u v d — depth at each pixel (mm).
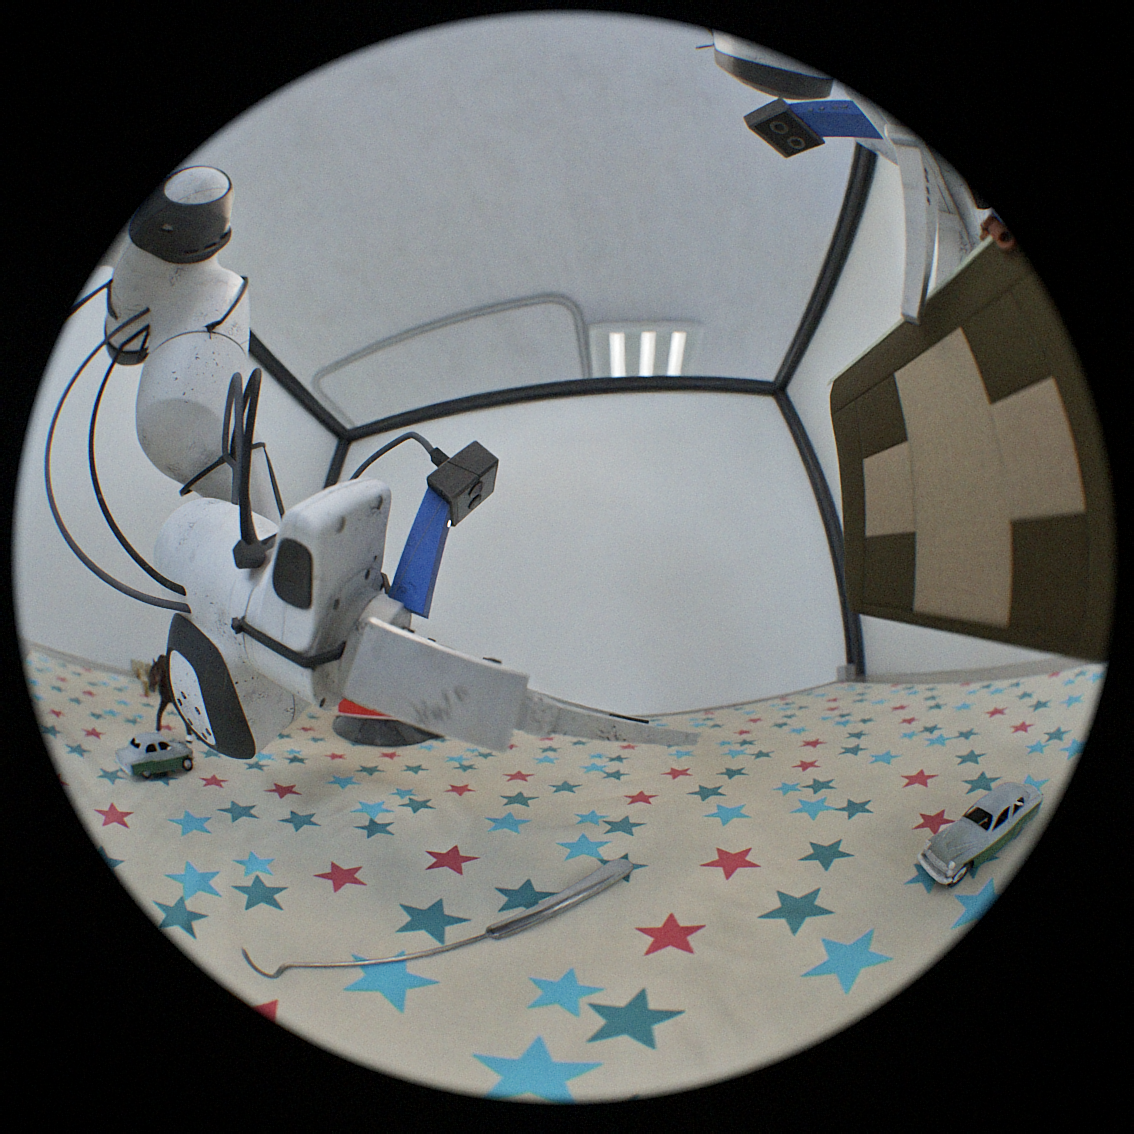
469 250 921
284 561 94
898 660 430
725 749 341
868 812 103
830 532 688
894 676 417
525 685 116
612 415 894
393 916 71
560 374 1748
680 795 236
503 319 1335
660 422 868
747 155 348
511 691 113
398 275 965
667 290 1150
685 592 717
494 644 737
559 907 96
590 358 1626
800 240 671
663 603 717
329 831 130
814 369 637
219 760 146
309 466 859
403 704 100
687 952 53
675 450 833
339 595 123
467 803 233
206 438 114
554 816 217
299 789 173
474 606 771
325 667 119
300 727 352
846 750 217
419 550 165
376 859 118
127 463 190
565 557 780
